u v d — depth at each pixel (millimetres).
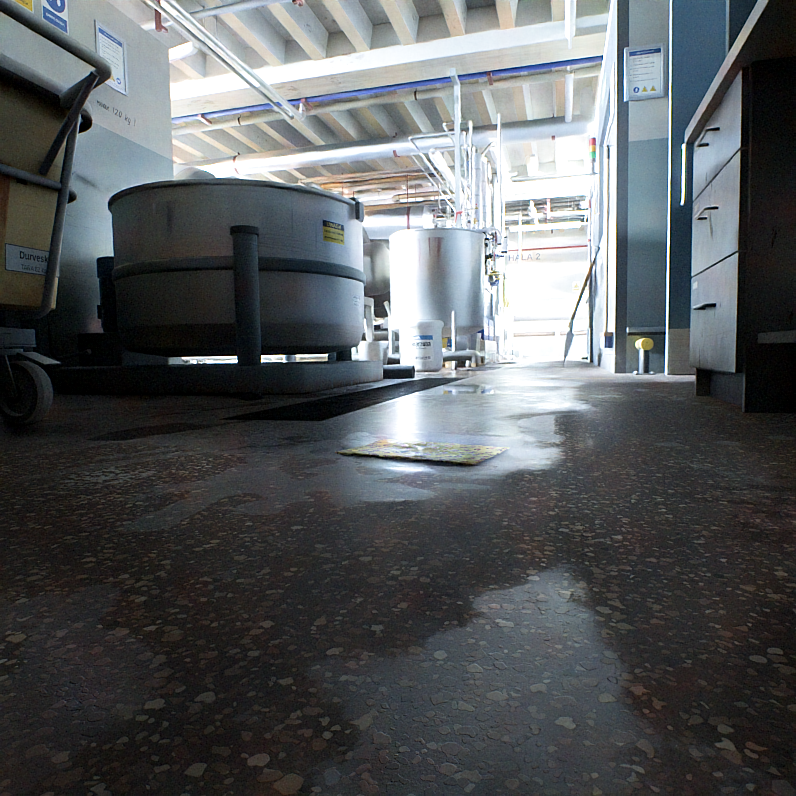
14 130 1257
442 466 824
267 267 2463
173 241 2430
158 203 2435
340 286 2728
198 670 298
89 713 262
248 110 6575
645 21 3637
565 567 432
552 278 14707
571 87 6168
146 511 609
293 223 2517
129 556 471
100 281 3155
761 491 646
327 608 369
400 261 5303
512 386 2654
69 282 3115
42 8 2915
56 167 1371
